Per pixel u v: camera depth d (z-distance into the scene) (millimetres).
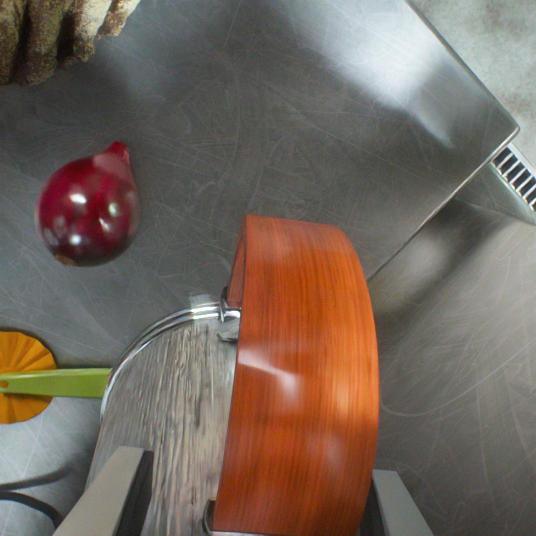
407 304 420
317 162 409
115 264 410
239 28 386
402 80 403
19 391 407
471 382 311
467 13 1229
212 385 178
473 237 418
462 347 338
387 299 449
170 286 417
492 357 313
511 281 347
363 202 417
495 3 1230
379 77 401
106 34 362
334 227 146
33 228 400
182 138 397
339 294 120
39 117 386
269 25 388
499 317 332
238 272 179
